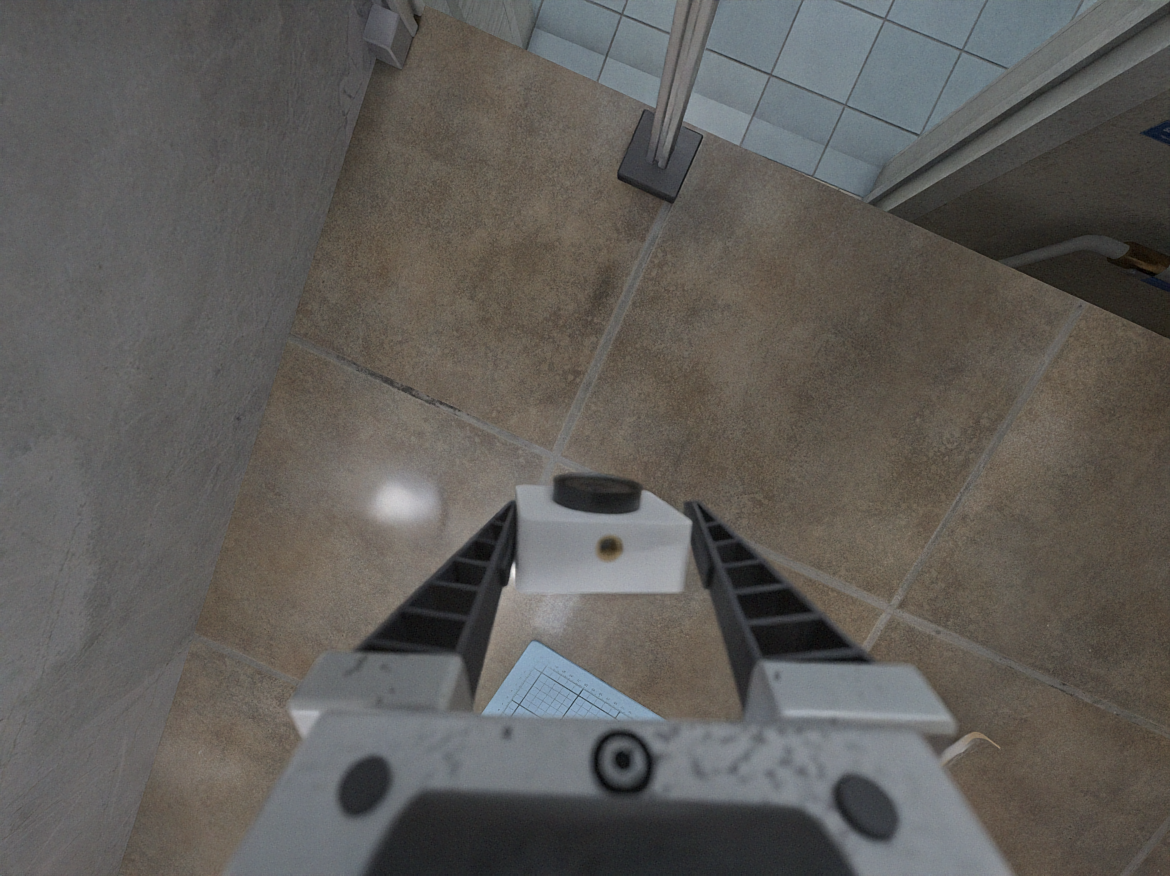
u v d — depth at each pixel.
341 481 0.470
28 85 0.213
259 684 0.516
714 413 0.432
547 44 1.075
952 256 0.397
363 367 0.450
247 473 0.476
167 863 0.566
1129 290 0.902
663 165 0.386
